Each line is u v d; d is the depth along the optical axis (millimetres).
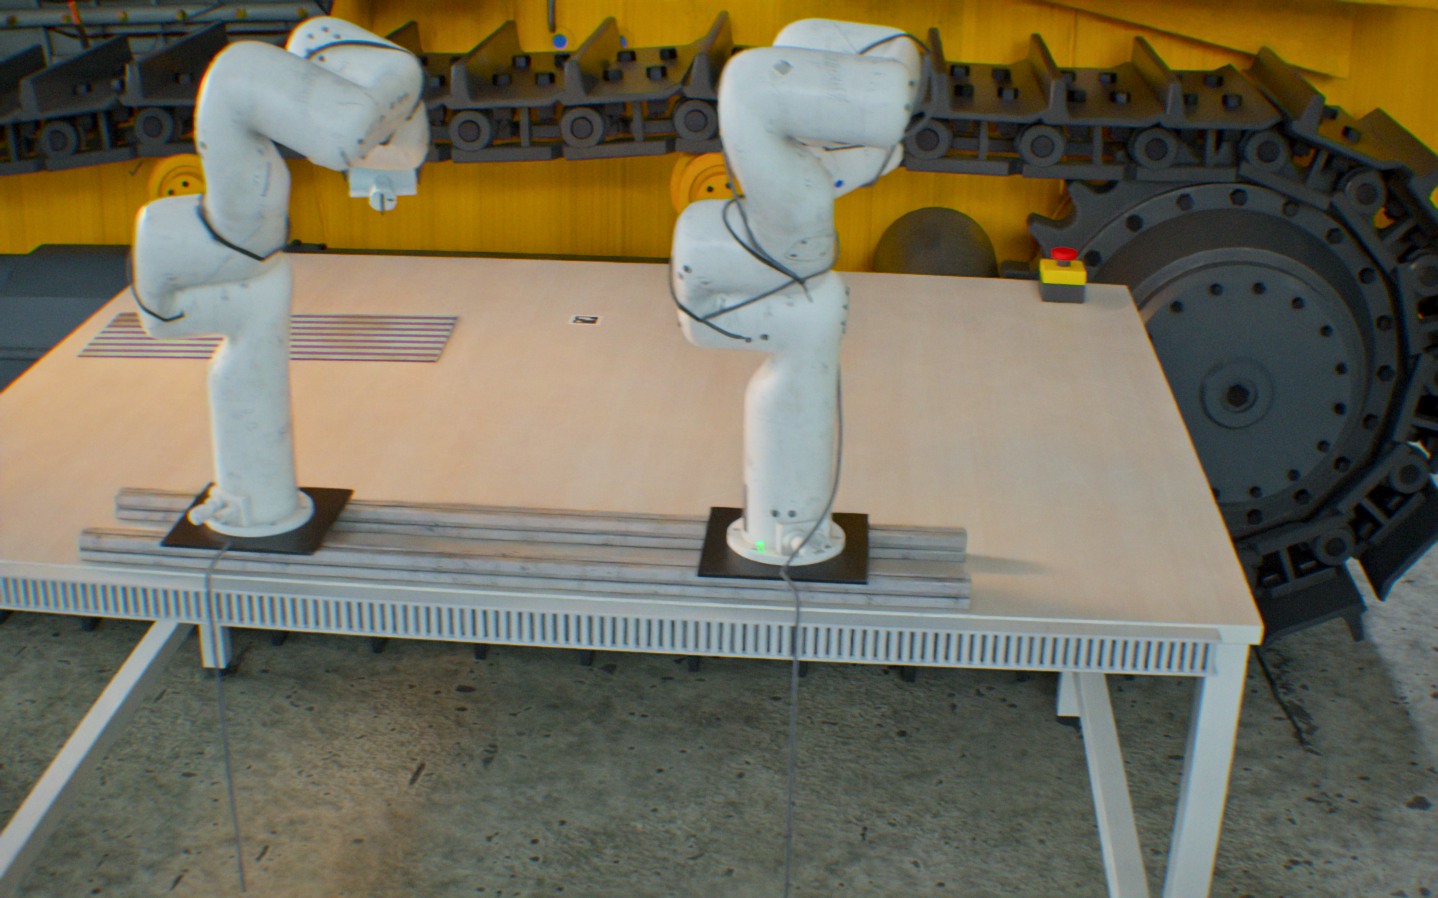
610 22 3619
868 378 2734
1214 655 2011
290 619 2061
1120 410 2639
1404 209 3347
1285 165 3412
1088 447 2504
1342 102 3757
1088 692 3126
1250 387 3372
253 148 1823
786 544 2047
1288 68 3381
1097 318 3033
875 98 1731
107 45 3642
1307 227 3427
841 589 2056
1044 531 2248
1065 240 3496
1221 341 3349
